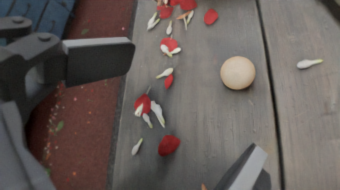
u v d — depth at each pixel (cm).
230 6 19.9
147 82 20.6
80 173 106.5
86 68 8.8
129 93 21.1
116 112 111.6
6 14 114.1
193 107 17.5
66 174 110.4
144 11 25.1
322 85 13.8
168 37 21.8
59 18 153.7
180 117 17.6
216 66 18.0
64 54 7.7
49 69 7.6
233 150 14.8
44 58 6.8
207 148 15.7
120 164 18.3
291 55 15.6
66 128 124.4
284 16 17.1
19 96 6.0
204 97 17.4
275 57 16.1
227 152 14.9
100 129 112.2
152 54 21.8
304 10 16.5
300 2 16.9
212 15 20.0
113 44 9.2
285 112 14.3
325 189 11.3
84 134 115.9
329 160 11.9
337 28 14.7
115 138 105.2
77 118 123.4
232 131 15.4
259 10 19.3
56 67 7.8
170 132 17.5
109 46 9.1
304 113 13.7
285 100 14.6
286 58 15.7
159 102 19.1
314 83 14.1
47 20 142.8
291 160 12.9
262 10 18.3
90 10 166.0
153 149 17.5
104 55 9.2
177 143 16.6
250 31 17.9
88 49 8.3
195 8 21.7
